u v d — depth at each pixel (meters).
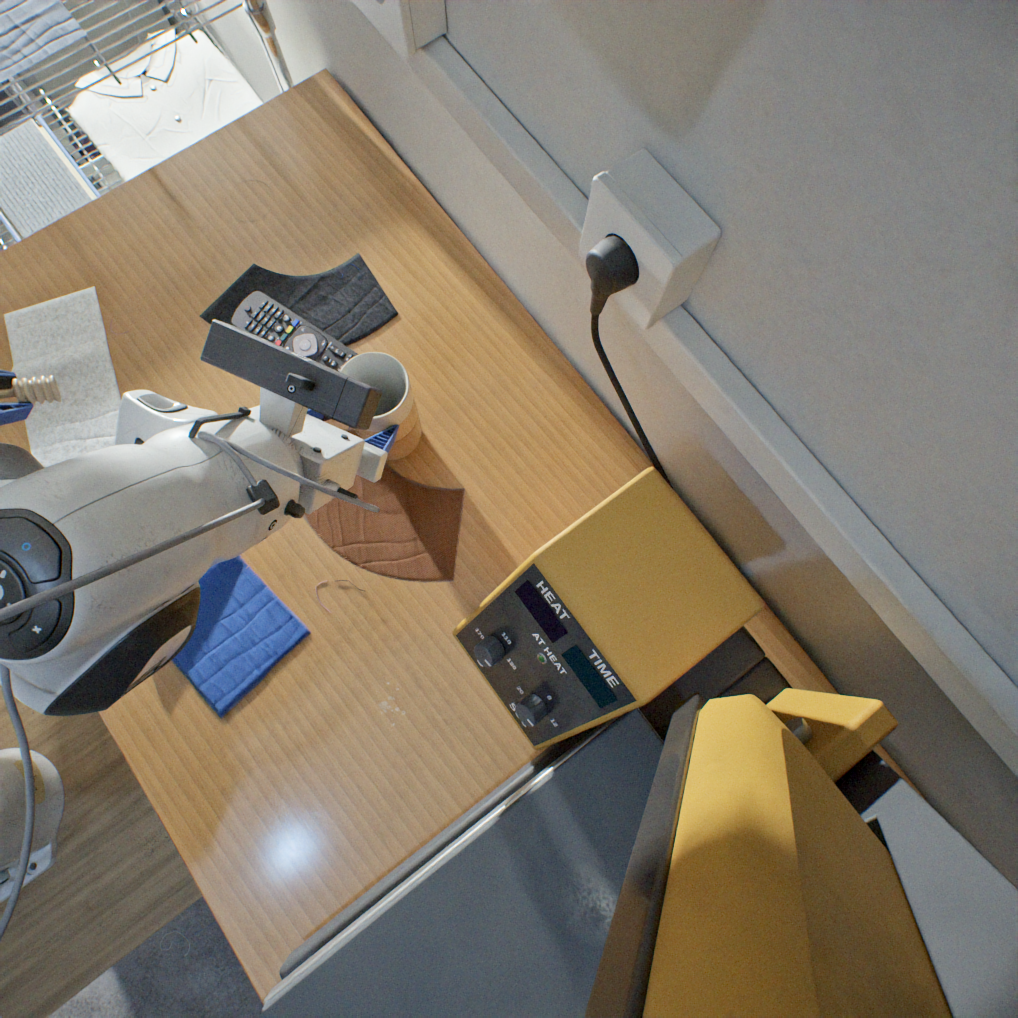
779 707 0.563
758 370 0.448
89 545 0.268
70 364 0.711
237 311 0.709
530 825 0.498
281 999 0.470
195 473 0.333
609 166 0.450
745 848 0.228
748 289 0.405
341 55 0.765
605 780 0.506
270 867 0.603
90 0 0.759
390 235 0.758
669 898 0.219
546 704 0.494
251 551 0.671
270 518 0.387
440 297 0.740
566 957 0.478
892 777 0.415
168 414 0.387
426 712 0.636
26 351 0.720
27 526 0.259
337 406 0.411
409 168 0.805
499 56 0.482
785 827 0.255
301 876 0.602
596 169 0.465
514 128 0.508
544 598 0.445
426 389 0.714
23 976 0.729
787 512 0.532
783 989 0.173
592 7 0.371
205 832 0.610
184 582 0.325
